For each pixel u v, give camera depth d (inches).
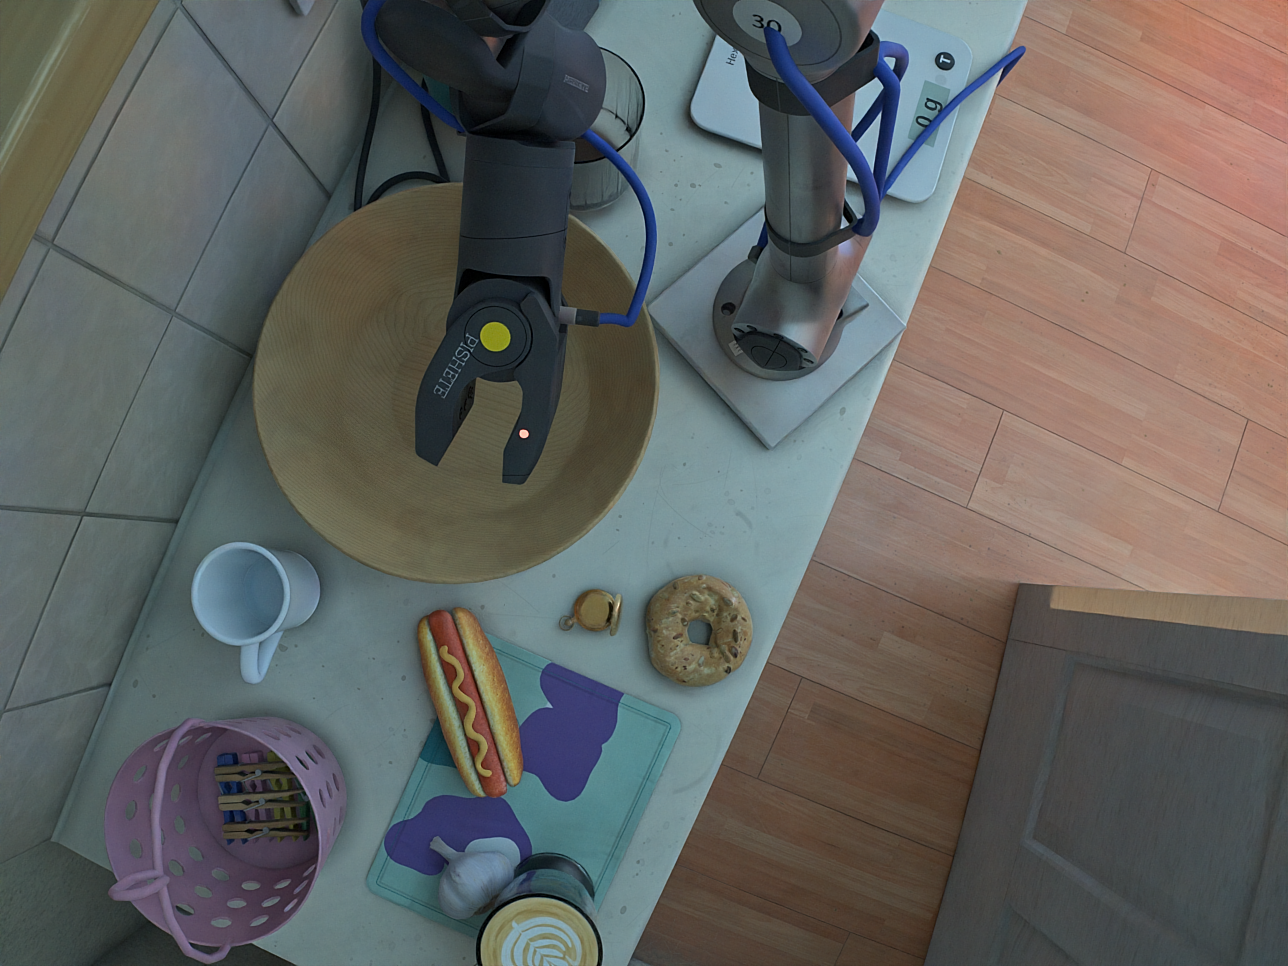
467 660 27.97
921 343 66.68
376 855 29.13
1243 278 67.06
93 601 26.20
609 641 29.65
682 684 28.80
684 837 29.25
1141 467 65.92
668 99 31.06
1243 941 34.34
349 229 27.06
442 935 28.92
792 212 19.65
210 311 26.21
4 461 19.71
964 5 31.35
